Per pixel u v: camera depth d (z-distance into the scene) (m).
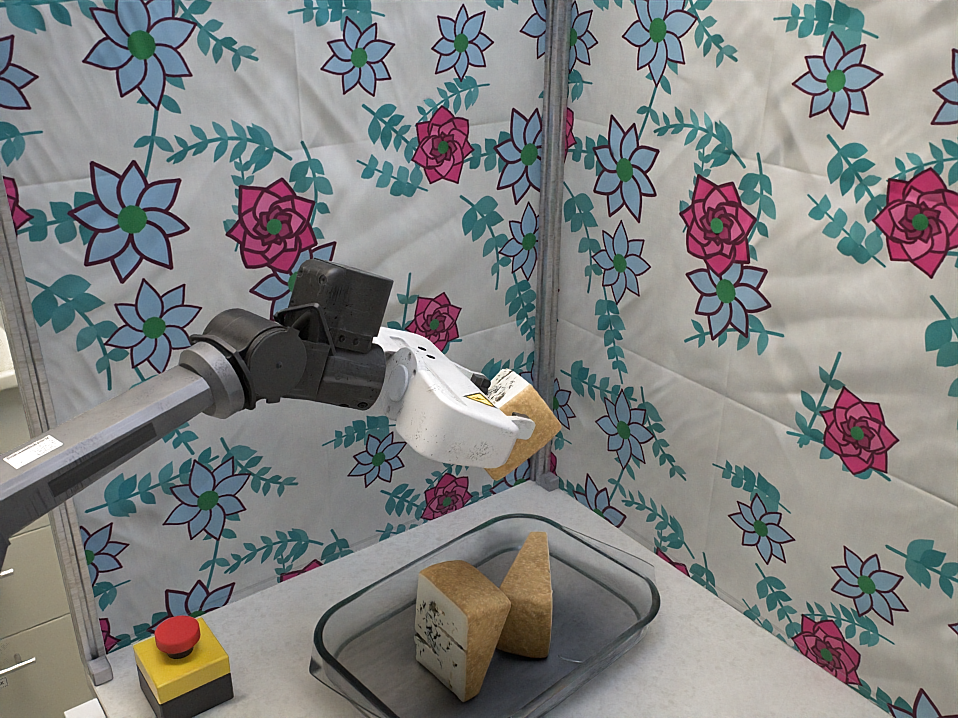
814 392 0.863
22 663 1.695
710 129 0.884
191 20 0.784
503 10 0.965
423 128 0.957
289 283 0.927
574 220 1.074
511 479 1.230
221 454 0.950
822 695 0.909
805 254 0.834
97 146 0.775
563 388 1.172
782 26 0.796
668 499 1.065
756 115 0.839
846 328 0.819
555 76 1.012
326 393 0.719
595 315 1.087
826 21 0.763
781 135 0.823
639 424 1.072
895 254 0.765
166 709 0.855
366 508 1.094
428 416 0.707
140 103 0.783
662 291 0.989
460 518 1.171
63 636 1.764
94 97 0.760
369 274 0.712
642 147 0.960
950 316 0.740
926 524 0.805
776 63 0.809
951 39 0.688
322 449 1.025
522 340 1.151
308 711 0.885
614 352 1.076
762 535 0.961
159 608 0.971
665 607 1.022
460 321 1.079
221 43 0.805
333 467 1.043
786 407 0.894
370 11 0.877
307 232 0.919
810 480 0.893
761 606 0.989
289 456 1.002
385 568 1.079
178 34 0.782
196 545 0.971
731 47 0.842
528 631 0.921
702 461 1.005
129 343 0.850
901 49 0.719
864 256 0.787
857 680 0.910
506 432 0.717
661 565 1.088
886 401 0.805
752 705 0.896
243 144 0.848
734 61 0.844
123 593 0.939
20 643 1.717
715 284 0.927
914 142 0.729
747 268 0.890
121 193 0.799
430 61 0.934
